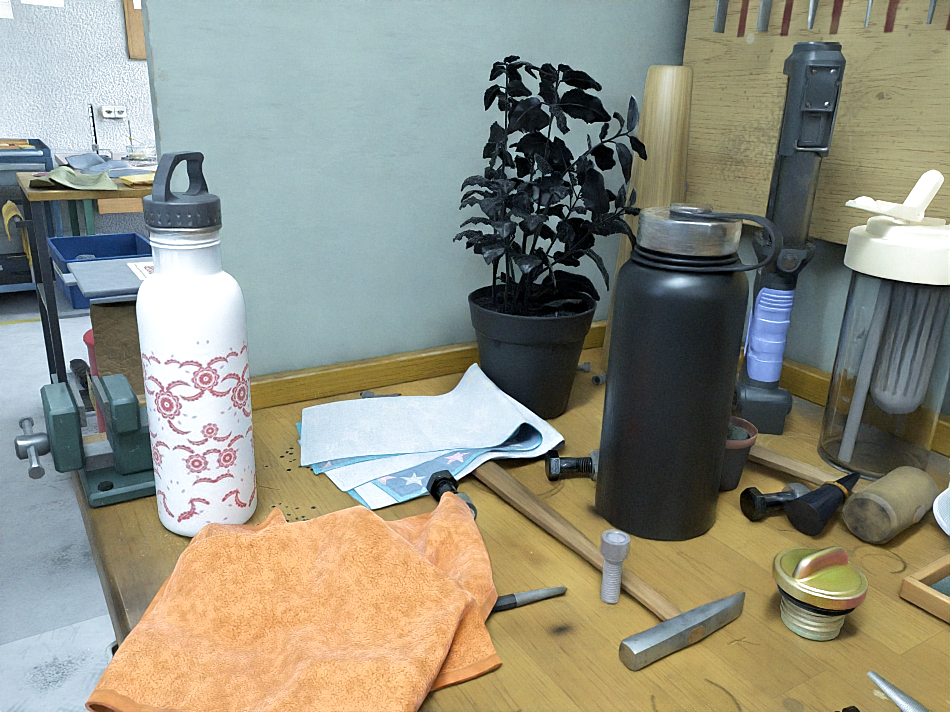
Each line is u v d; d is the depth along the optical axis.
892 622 0.499
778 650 0.470
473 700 0.422
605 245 0.964
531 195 0.713
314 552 0.494
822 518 0.574
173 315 0.497
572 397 0.828
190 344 0.504
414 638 0.437
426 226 0.825
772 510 0.608
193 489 0.538
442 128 0.801
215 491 0.543
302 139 0.729
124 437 0.601
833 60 0.650
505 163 0.738
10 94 4.517
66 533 2.300
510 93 0.722
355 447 0.680
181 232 0.491
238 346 0.529
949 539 0.594
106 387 0.609
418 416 0.742
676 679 0.443
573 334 0.727
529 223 0.670
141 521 0.575
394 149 0.780
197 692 0.410
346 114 0.744
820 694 0.437
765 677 0.448
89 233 4.132
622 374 0.555
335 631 0.453
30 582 2.082
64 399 0.584
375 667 0.415
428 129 0.793
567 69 0.655
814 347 0.849
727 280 0.520
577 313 0.745
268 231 0.738
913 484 0.596
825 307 0.831
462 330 0.889
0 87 4.484
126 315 2.049
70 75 4.639
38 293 2.971
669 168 0.811
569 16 0.841
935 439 0.733
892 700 0.436
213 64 0.671
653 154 0.810
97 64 4.693
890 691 0.439
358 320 0.816
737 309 0.527
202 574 0.472
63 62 4.603
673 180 0.816
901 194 0.722
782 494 0.611
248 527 0.555
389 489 0.621
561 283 0.735
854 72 0.744
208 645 0.444
